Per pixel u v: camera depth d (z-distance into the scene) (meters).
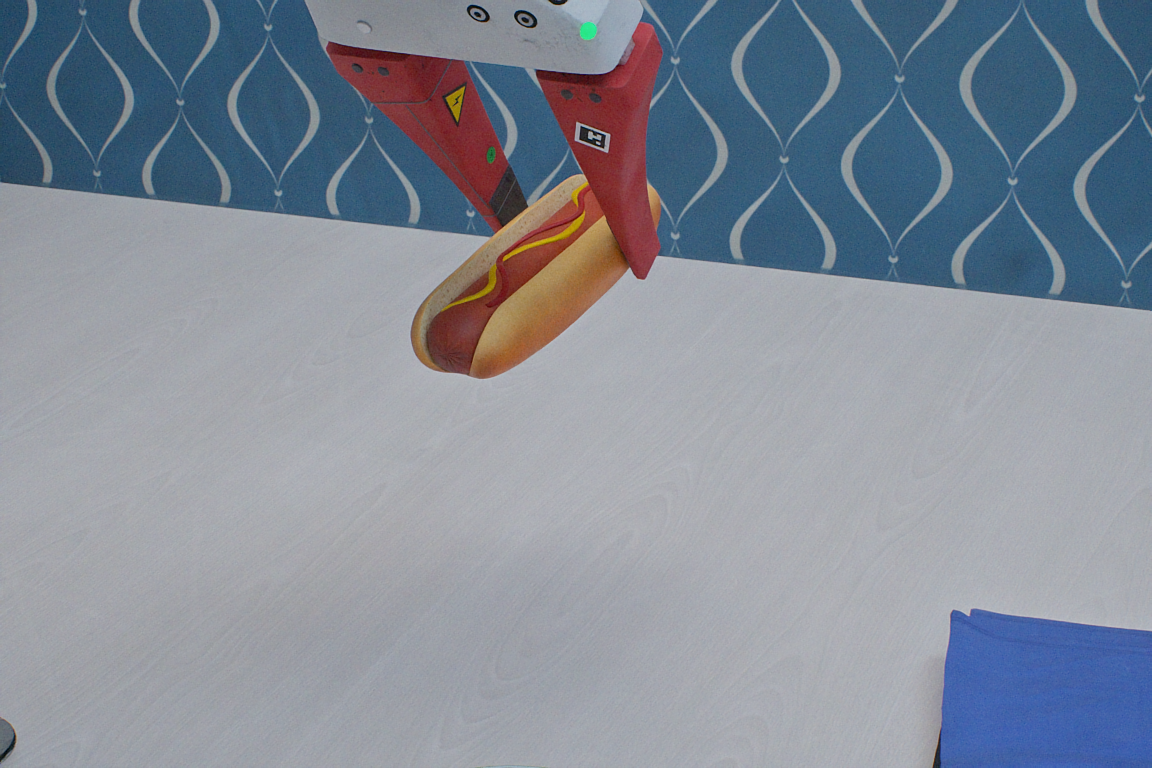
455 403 1.175
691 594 0.980
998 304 1.297
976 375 1.201
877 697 0.899
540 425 1.148
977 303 1.299
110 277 1.358
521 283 0.877
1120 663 0.888
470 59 0.833
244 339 1.262
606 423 1.149
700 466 1.100
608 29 0.804
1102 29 1.243
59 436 1.143
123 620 0.965
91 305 1.314
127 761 0.863
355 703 0.900
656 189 1.366
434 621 0.961
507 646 0.940
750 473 1.092
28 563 1.015
